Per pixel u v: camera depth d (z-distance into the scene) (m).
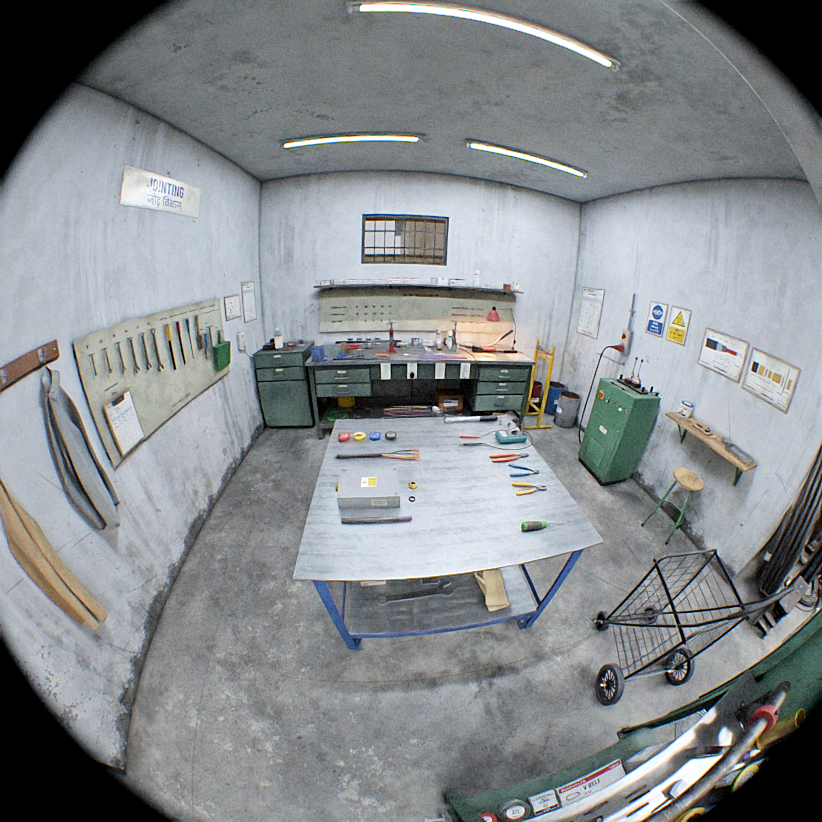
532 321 3.522
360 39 0.539
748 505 1.152
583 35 0.355
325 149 1.821
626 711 0.669
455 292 3.210
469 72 0.840
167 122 0.642
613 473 2.347
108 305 0.802
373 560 0.828
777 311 0.881
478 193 2.732
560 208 2.880
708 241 1.333
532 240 3.050
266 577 1.450
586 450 2.657
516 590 1.286
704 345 1.606
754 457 1.156
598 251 2.774
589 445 2.608
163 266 1.206
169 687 0.568
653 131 0.894
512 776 0.494
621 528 1.915
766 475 1.031
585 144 1.414
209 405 1.968
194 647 0.866
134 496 1.023
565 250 3.140
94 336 0.721
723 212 1.081
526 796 0.327
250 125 1.123
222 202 1.692
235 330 2.374
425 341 3.314
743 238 0.994
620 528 1.917
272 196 2.391
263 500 2.081
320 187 2.460
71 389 0.607
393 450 1.416
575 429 3.472
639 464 2.419
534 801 0.289
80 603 0.355
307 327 3.159
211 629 1.013
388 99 1.143
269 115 1.075
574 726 0.684
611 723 0.635
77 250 0.475
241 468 2.416
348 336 3.289
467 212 2.827
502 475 1.264
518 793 0.349
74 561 0.458
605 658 1.004
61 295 0.457
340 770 0.506
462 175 2.603
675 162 1.117
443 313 3.303
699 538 1.566
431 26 0.476
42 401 0.420
